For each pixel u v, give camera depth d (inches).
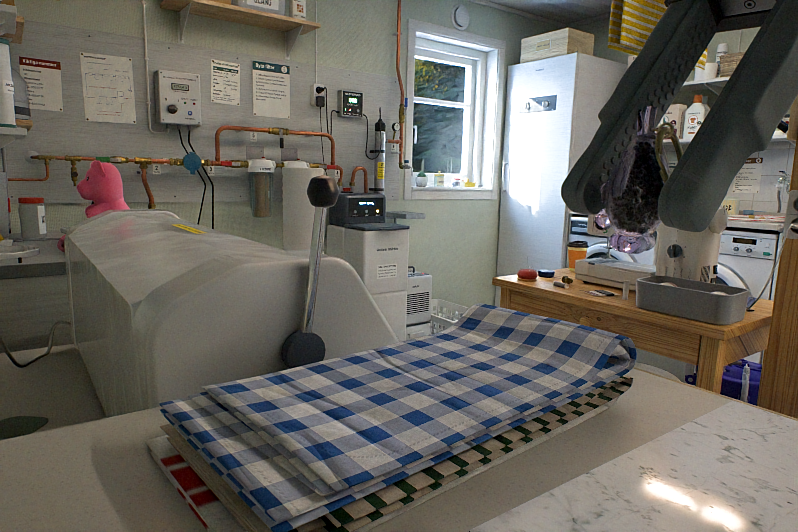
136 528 11.26
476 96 156.56
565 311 67.42
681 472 13.91
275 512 9.85
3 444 14.53
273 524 9.88
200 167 108.72
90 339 34.47
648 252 125.32
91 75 95.47
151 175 103.64
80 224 44.02
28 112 83.94
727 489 13.18
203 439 12.39
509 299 74.91
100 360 30.91
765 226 105.34
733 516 12.12
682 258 62.29
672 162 143.20
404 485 11.69
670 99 8.41
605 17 155.22
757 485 13.39
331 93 123.18
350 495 10.84
